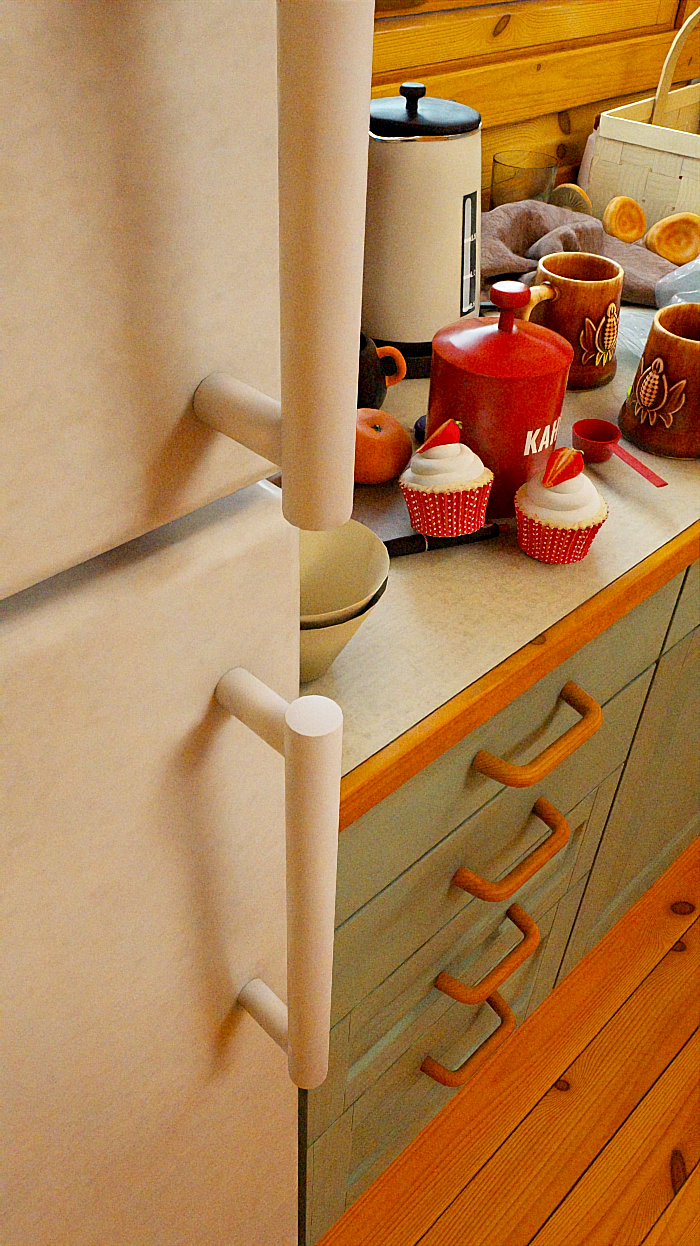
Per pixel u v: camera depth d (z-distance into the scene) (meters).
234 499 0.375
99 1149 0.521
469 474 0.695
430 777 0.674
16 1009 0.406
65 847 0.378
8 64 0.225
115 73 0.244
